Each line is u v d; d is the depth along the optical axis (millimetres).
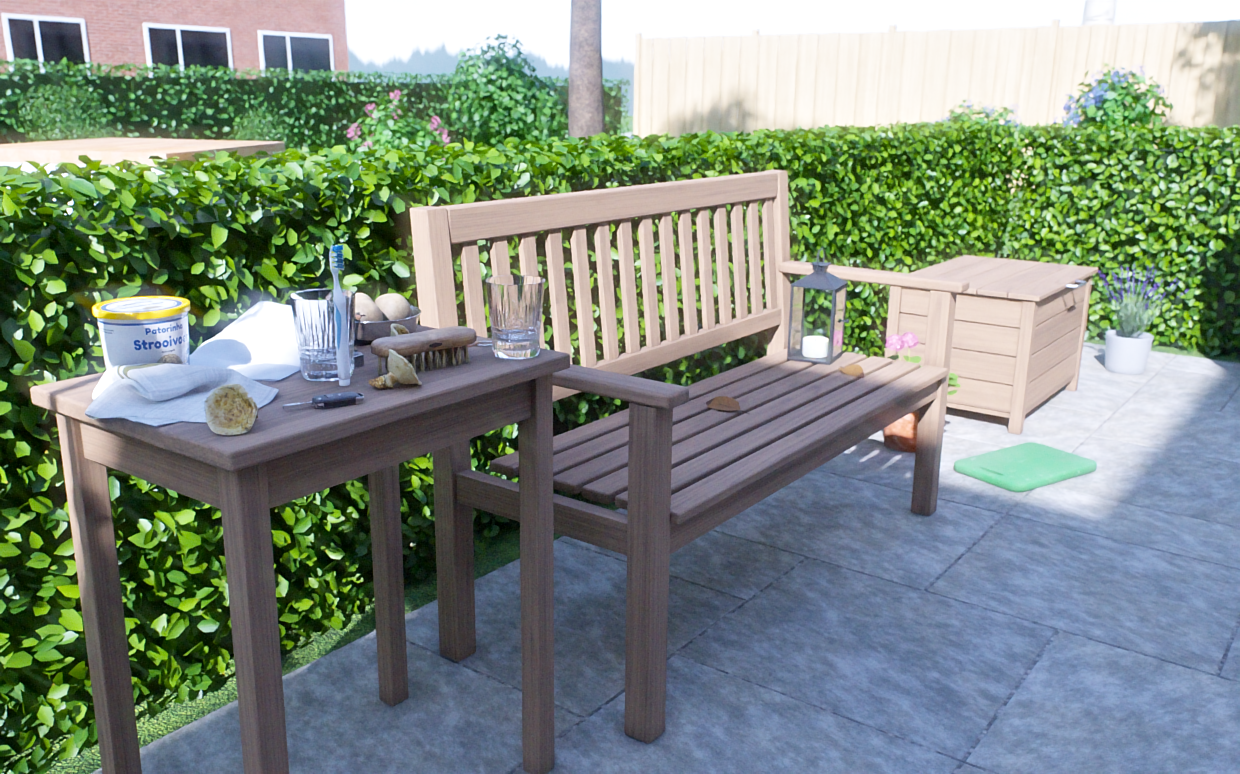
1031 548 2760
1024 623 2370
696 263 3388
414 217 1985
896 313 3842
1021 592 2517
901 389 2619
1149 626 2368
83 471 1460
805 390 2601
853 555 2703
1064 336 3970
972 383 3739
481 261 2601
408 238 2337
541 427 1659
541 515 1696
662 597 1865
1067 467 3276
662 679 1913
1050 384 3922
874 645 2266
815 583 2547
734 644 2263
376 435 1401
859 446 3536
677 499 1898
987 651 2250
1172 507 3049
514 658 2198
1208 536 2854
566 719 1989
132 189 1817
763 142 3527
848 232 4154
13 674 1802
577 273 2349
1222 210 4761
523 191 2680
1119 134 4894
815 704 2049
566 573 2585
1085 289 4101
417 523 2465
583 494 1955
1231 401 4110
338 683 2103
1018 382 3636
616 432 2266
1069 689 2113
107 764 1587
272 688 1322
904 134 4322
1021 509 3017
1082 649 2265
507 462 2077
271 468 1276
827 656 2220
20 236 1665
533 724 1797
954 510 3004
